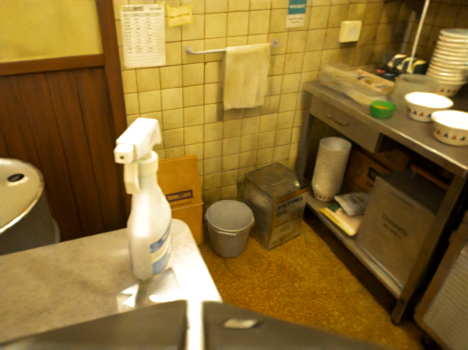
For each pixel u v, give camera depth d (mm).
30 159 1460
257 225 1785
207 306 102
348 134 1460
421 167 1448
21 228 952
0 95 1302
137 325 64
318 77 1634
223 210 1829
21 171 1164
